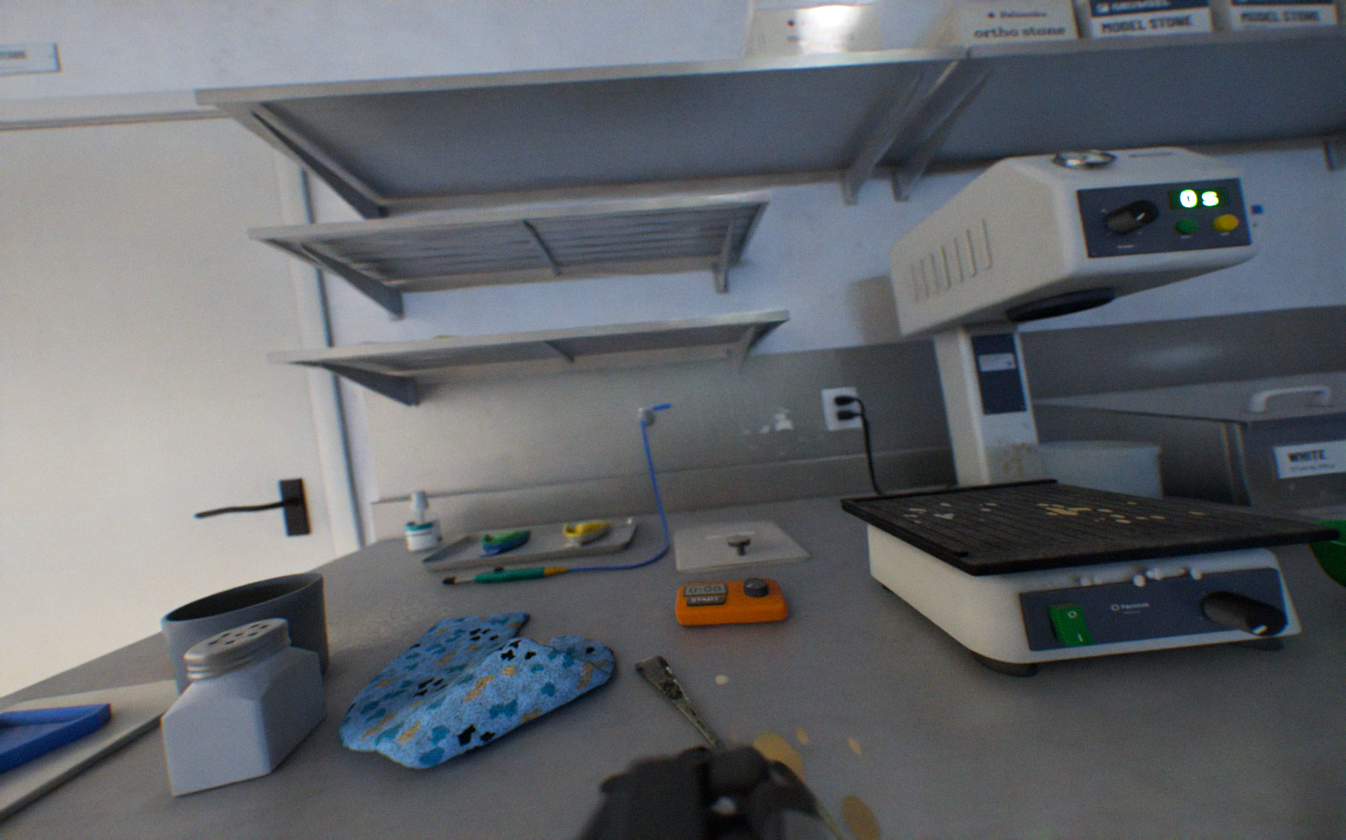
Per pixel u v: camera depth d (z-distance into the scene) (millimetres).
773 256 759
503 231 581
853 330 762
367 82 489
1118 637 219
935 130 656
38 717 251
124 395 712
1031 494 340
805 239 762
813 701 221
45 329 709
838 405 739
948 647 258
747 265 757
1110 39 527
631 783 71
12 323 707
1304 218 801
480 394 729
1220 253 375
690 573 423
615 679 256
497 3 748
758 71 510
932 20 629
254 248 725
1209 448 468
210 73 726
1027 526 262
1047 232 387
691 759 80
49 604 701
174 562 710
